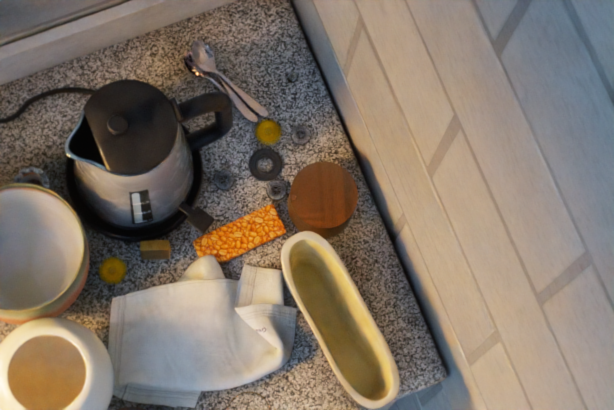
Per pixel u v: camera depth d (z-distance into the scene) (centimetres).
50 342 192.0
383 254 202.8
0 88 204.6
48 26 198.2
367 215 204.0
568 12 116.5
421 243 190.0
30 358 191.9
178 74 206.9
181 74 207.0
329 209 197.3
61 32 197.7
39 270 198.0
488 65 139.3
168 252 196.6
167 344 195.5
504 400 178.4
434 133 165.7
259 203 203.3
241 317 198.1
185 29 208.6
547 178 134.9
